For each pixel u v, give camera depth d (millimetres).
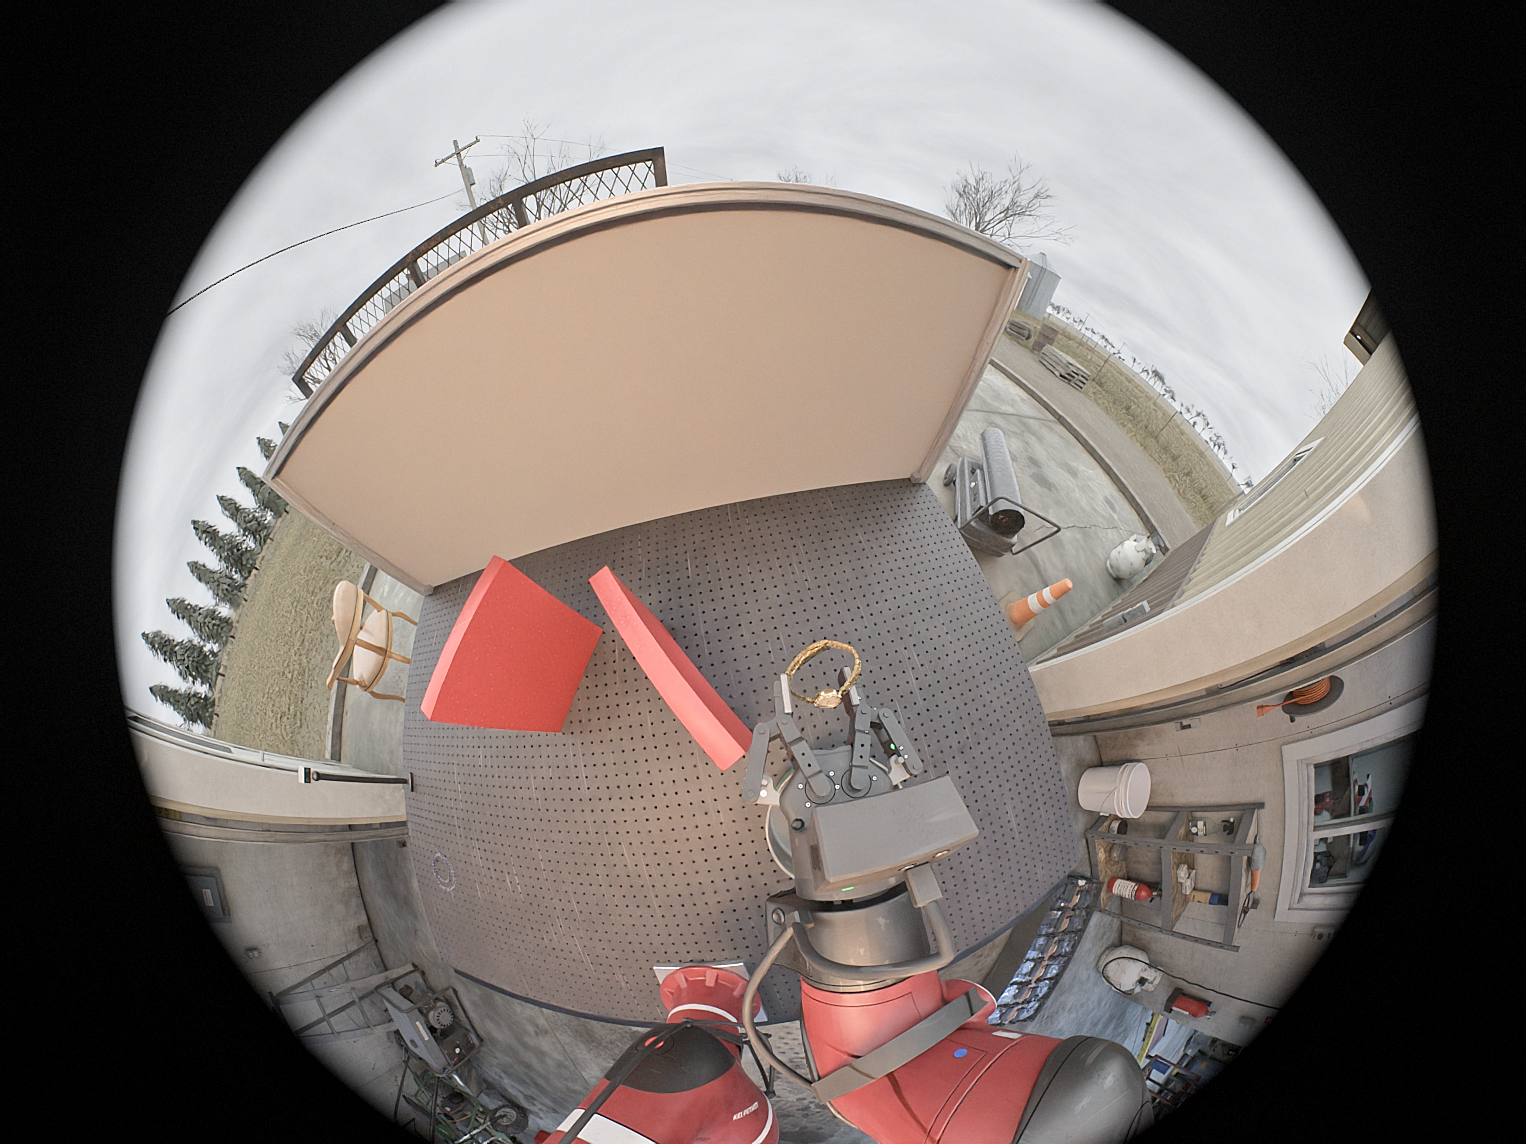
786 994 241
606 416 472
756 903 362
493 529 586
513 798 410
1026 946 441
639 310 324
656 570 697
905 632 634
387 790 548
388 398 201
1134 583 1583
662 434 552
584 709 531
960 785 468
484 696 309
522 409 383
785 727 203
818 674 589
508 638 354
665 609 649
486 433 382
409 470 333
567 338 317
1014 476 1334
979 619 649
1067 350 8122
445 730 448
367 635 755
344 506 259
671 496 718
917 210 210
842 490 836
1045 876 320
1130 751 778
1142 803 562
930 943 288
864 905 97
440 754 413
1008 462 1386
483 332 235
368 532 356
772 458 695
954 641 623
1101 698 638
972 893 339
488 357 273
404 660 903
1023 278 286
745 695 566
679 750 508
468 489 457
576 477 568
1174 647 377
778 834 435
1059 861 331
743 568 704
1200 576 450
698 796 467
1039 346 4997
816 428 640
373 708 896
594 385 409
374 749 758
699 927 327
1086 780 897
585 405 435
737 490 765
